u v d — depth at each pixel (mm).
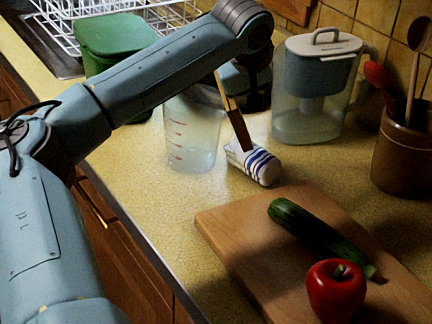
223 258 960
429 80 1196
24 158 676
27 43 1578
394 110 1055
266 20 840
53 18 1736
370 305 889
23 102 1669
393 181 1118
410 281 934
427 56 1186
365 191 1148
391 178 1117
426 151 1064
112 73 784
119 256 1312
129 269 1275
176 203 1087
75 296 520
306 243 988
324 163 1217
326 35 1216
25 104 1656
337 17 1361
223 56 835
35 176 649
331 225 1029
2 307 548
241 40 835
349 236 1009
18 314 512
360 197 1132
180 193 1112
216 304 901
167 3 1552
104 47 1183
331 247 940
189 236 1018
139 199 1091
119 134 1262
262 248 973
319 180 1169
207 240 1002
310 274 825
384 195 1141
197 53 810
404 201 1130
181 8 1839
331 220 1039
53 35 1641
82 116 748
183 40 808
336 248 936
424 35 1100
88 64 1262
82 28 1249
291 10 1466
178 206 1081
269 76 958
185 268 957
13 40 1594
